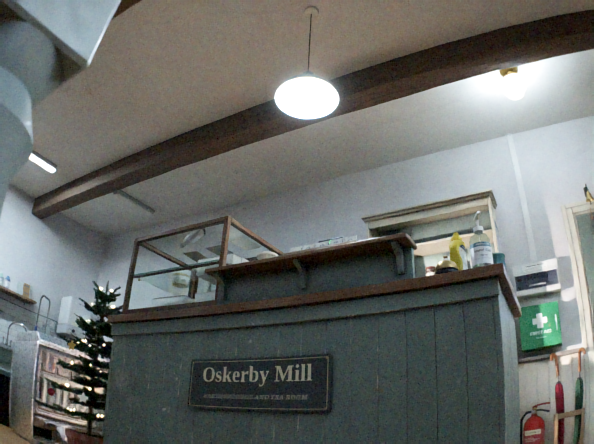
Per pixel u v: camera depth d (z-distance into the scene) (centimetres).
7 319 461.5
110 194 524.9
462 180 406.4
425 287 146.5
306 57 333.5
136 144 435.2
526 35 281.4
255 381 162.3
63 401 307.6
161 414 177.3
